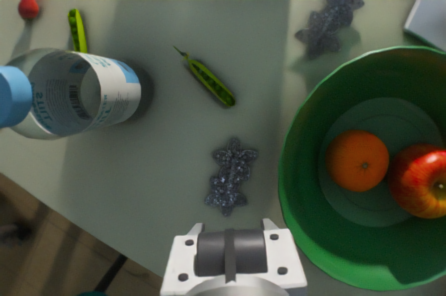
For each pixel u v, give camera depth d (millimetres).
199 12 356
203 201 392
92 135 388
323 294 403
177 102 374
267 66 361
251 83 365
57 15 367
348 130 339
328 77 290
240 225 394
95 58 258
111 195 400
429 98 330
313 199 355
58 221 1239
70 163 396
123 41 367
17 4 367
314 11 341
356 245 356
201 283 167
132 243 409
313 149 351
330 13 341
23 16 351
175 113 377
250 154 372
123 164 392
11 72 169
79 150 393
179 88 372
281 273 178
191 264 194
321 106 321
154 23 361
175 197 394
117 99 270
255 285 160
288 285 171
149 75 371
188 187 391
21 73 176
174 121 378
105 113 257
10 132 396
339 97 328
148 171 391
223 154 375
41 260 1278
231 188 387
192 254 204
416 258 338
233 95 369
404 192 311
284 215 315
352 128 356
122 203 400
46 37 372
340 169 321
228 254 178
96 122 252
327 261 330
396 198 327
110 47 369
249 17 353
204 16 356
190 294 165
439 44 331
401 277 328
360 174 319
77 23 352
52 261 1274
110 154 391
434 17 327
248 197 388
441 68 294
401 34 344
